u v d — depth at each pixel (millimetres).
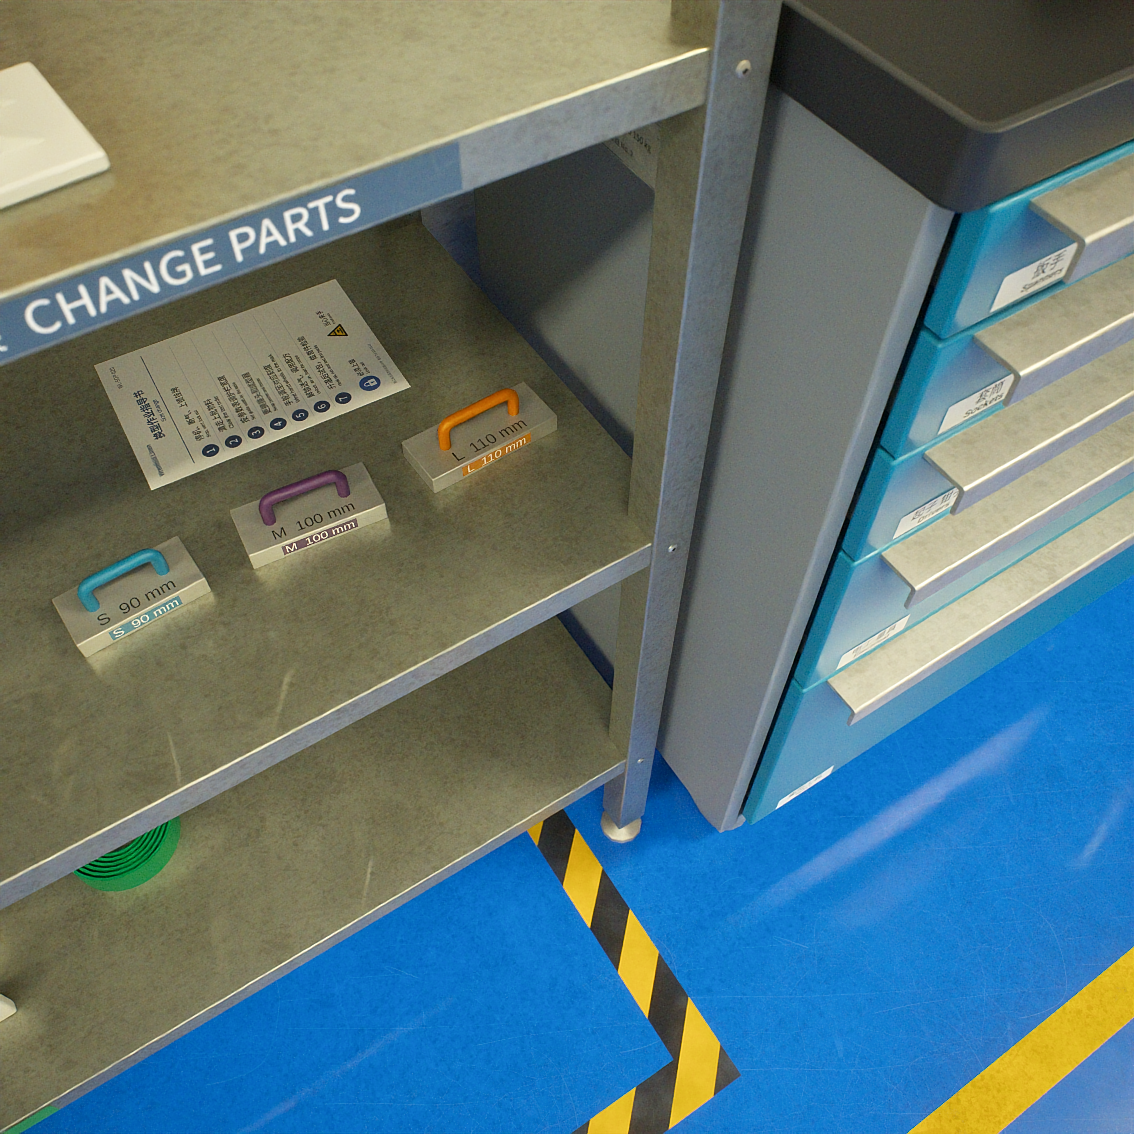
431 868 975
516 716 1066
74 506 760
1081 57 470
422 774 1029
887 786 1261
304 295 893
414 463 775
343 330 869
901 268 491
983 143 418
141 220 379
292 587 721
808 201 526
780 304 584
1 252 368
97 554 736
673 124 501
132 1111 1052
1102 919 1171
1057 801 1252
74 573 726
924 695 1059
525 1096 1063
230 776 655
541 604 719
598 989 1124
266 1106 1056
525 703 1075
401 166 407
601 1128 1046
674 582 804
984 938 1158
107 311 382
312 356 851
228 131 412
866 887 1190
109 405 818
